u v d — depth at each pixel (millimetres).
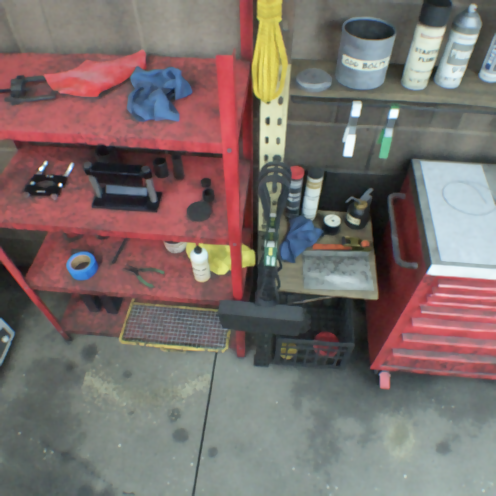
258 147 1545
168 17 1211
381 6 1125
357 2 1125
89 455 1784
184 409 1902
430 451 1777
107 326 2030
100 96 1155
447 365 1762
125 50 1305
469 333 1530
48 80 1147
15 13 1237
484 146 1440
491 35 1145
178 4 1179
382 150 1212
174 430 1847
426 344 1576
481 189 1385
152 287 1687
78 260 1750
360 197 1691
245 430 1843
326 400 1920
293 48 1245
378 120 1405
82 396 1942
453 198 1361
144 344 1956
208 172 1523
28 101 1131
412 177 1455
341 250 1572
